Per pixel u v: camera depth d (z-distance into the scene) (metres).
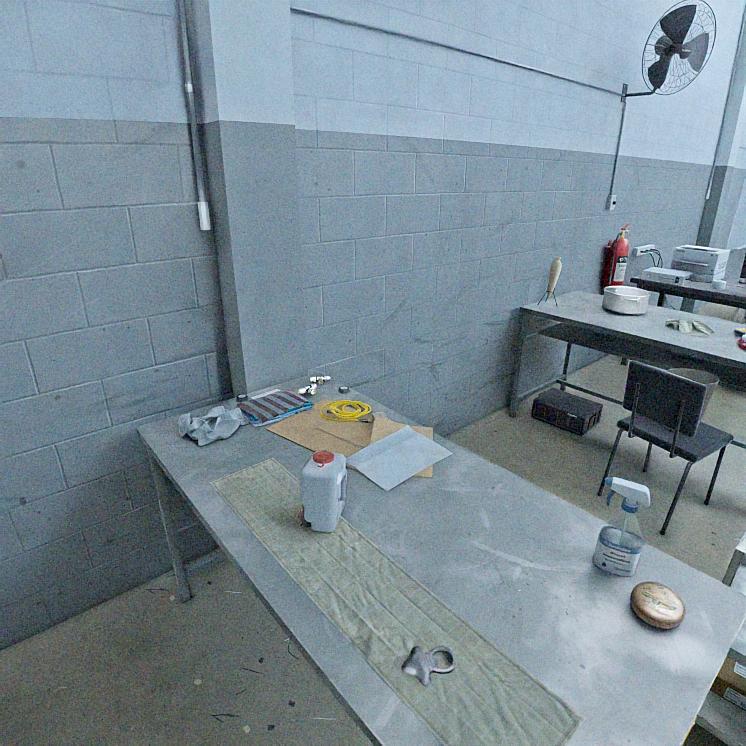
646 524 2.446
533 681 0.834
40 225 1.458
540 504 1.300
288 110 1.726
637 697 0.802
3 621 1.721
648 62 3.643
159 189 1.657
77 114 1.433
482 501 1.314
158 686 1.645
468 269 2.915
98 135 1.487
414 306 2.697
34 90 1.344
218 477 1.411
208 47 1.516
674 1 3.650
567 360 3.882
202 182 1.718
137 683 1.652
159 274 1.745
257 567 1.087
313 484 1.144
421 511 1.275
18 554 1.694
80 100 1.427
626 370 4.403
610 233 4.038
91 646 1.781
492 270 3.079
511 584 1.043
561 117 3.088
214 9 1.462
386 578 1.059
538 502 1.308
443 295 2.833
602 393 3.588
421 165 2.420
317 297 2.244
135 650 1.773
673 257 4.240
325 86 1.949
